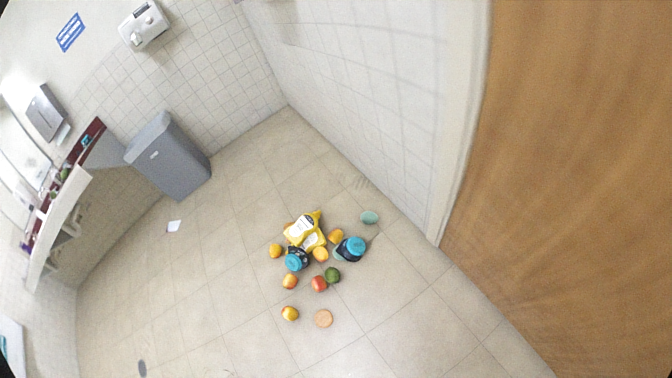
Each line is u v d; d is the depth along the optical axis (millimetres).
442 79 321
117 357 701
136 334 819
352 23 414
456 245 643
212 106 1446
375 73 480
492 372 457
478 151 349
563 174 204
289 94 1531
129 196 1369
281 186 1232
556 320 302
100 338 802
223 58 1274
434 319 648
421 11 256
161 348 753
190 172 1370
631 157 94
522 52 173
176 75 1145
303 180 1214
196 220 1268
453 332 598
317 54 679
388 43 371
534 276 345
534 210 286
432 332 622
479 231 482
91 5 424
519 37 164
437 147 454
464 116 323
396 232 895
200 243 1140
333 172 1190
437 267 759
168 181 1295
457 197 496
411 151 567
